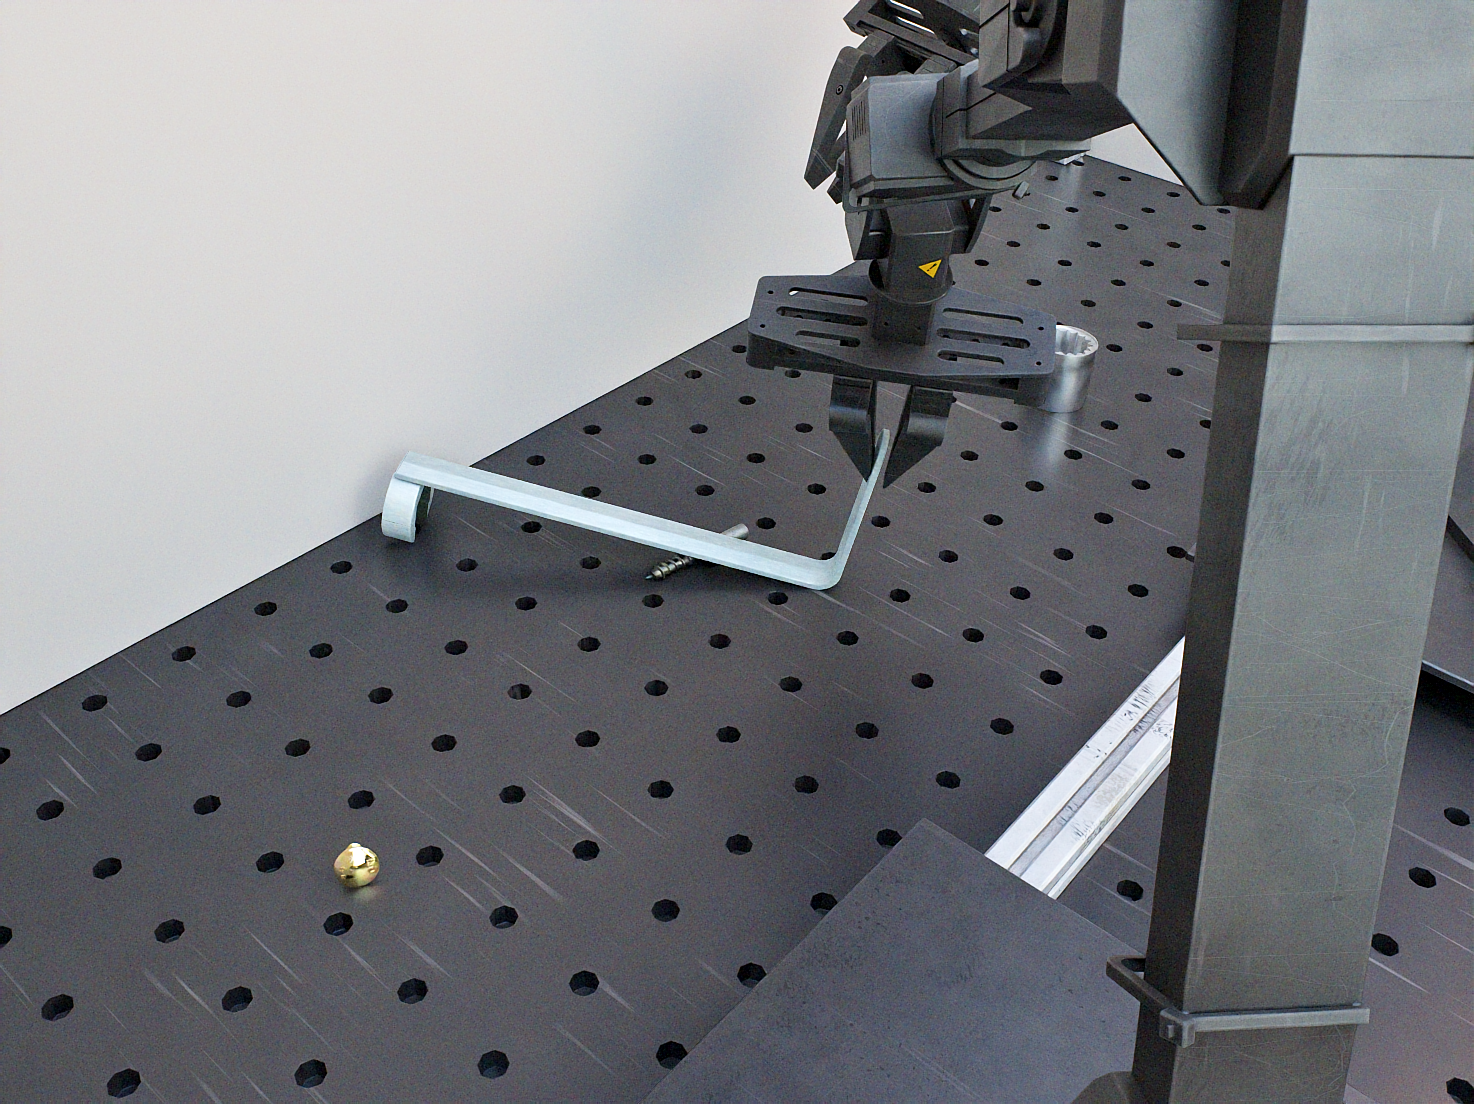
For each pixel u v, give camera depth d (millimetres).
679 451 905
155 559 721
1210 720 273
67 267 614
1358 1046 575
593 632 760
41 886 609
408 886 618
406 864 628
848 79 774
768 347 673
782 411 950
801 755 693
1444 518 260
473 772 674
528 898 616
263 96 653
